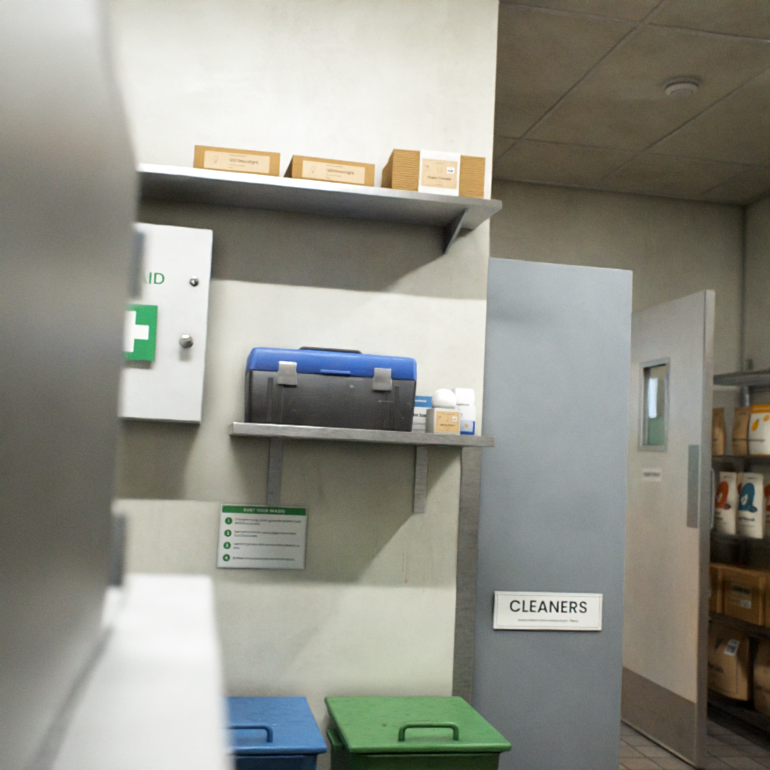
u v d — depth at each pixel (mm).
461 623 2457
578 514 2600
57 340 235
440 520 2467
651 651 4400
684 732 4068
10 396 181
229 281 2403
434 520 2464
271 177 2210
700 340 4139
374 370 2222
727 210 5268
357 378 2217
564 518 2591
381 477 2444
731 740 4432
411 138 2523
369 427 2221
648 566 4479
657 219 5182
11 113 167
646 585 4487
